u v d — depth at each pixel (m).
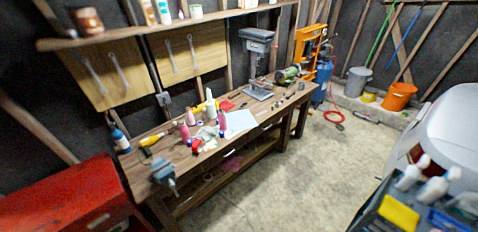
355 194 2.020
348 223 1.795
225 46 1.822
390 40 2.848
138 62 1.362
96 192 1.196
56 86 1.210
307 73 2.640
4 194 1.314
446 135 1.369
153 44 1.374
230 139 1.533
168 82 1.596
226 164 2.094
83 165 1.379
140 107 1.639
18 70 1.083
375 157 2.402
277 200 2.006
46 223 1.026
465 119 1.462
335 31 3.365
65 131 1.354
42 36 1.079
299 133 2.658
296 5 2.320
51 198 1.184
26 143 1.253
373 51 3.064
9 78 1.077
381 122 2.920
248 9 1.599
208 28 1.611
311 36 2.267
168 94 1.617
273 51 2.426
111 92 1.335
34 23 1.042
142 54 1.415
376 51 3.033
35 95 1.170
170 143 1.527
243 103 1.899
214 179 1.960
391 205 1.126
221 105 1.926
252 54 1.842
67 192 1.209
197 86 1.877
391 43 2.855
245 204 1.987
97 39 0.990
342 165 2.325
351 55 3.330
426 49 2.621
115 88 1.340
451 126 1.424
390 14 2.713
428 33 2.547
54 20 1.021
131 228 1.653
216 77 2.067
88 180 1.272
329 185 2.117
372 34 2.978
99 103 1.317
